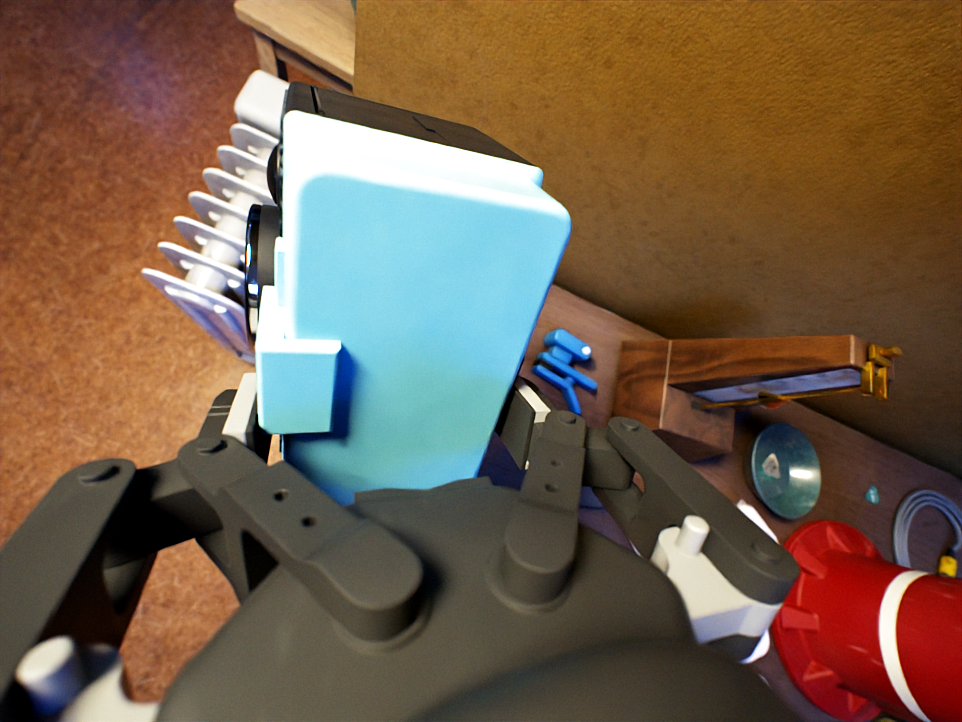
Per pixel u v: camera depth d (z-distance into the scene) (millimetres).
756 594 82
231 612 986
